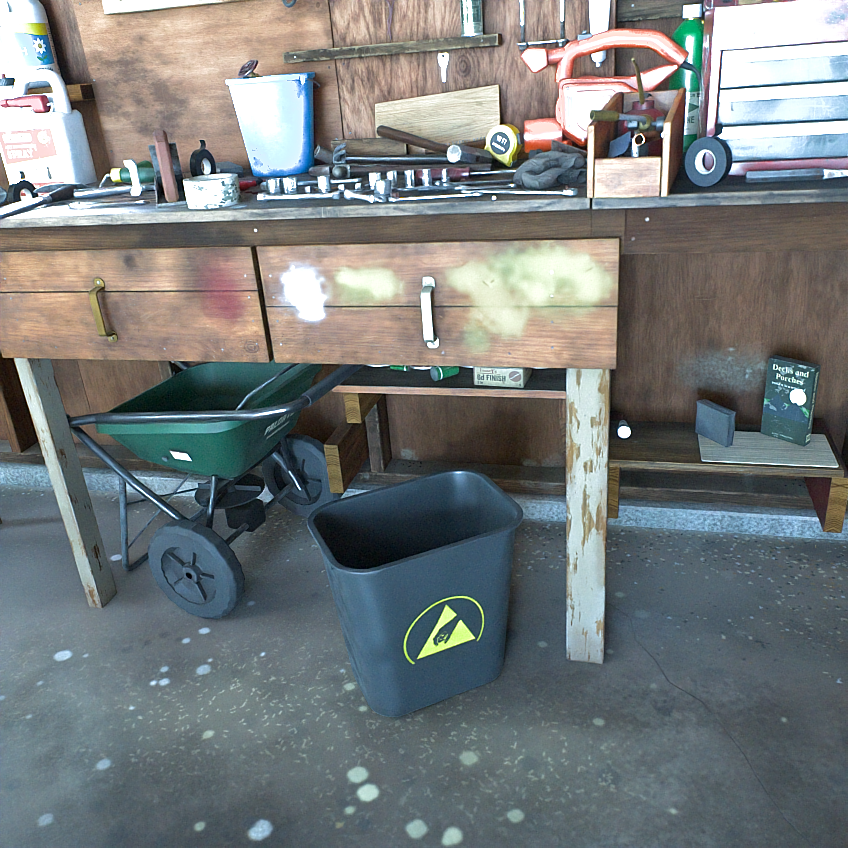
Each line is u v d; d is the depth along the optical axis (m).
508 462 2.239
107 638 1.831
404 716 1.545
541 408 2.145
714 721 1.475
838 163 1.264
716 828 1.277
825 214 1.182
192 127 1.952
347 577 1.373
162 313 1.515
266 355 1.497
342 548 1.592
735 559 1.921
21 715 1.626
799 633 1.671
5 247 1.564
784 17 1.201
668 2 1.649
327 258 1.385
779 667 1.587
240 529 1.970
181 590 1.865
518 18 1.676
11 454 2.575
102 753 1.518
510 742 1.467
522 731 1.489
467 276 1.336
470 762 1.432
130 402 1.936
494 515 1.576
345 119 1.853
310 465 2.178
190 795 1.414
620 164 1.190
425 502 1.638
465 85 1.757
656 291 1.939
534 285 1.315
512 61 1.713
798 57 1.216
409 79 1.781
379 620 1.409
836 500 1.732
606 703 1.536
